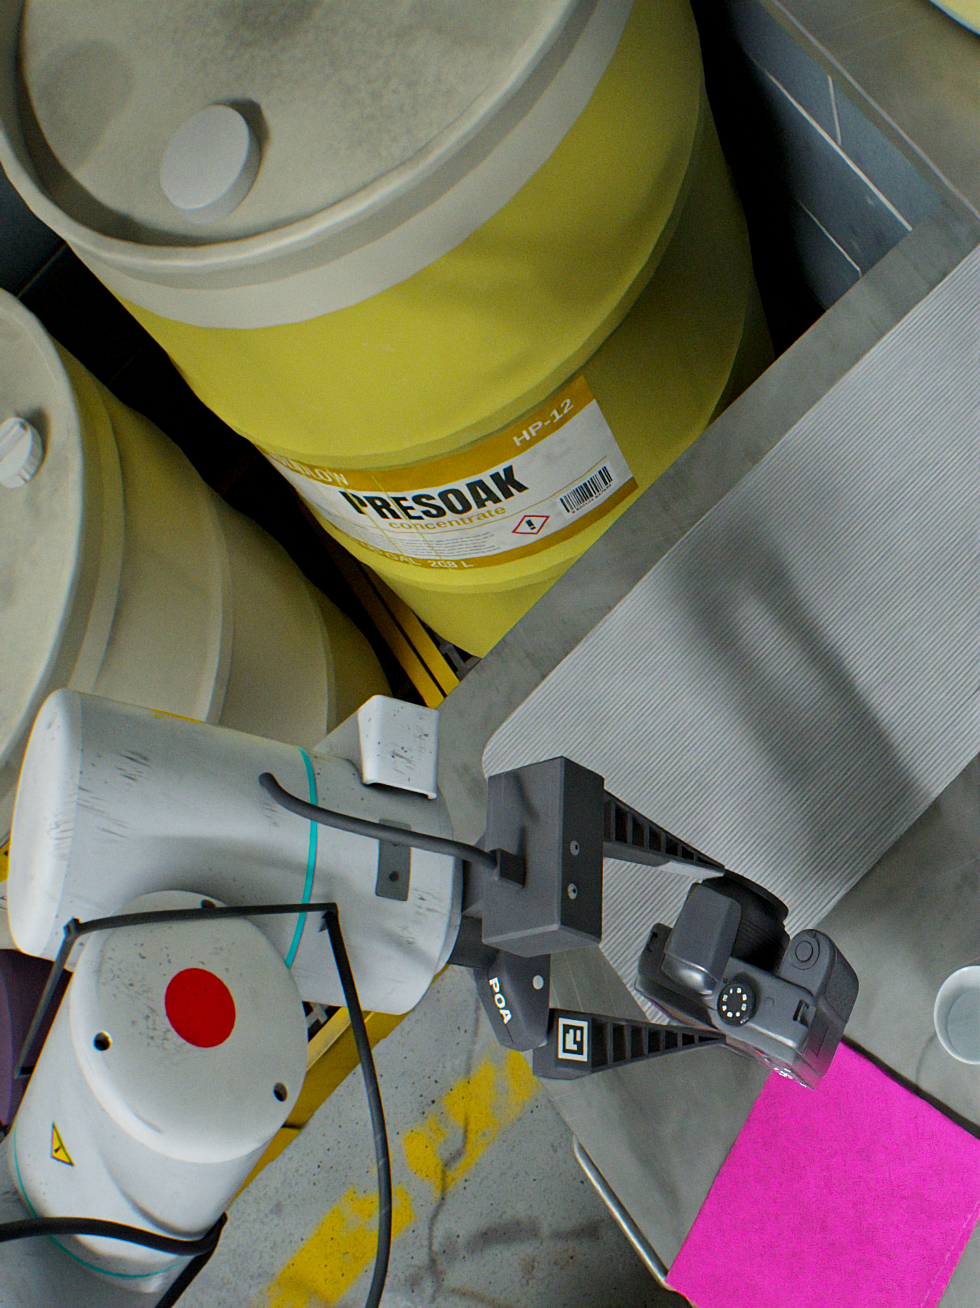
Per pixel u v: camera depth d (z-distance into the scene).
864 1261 0.949
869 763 1.016
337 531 1.559
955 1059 0.978
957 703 1.020
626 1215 1.065
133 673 1.212
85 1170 0.530
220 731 0.613
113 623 1.171
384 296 1.077
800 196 1.639
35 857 0.541
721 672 1.036
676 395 1.483
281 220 1.024
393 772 0.651
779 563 1.048
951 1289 0.951
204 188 1.009
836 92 1.354
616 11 1.078
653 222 1.272
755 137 1.636
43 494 1.153
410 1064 1.919
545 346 1.244
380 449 1.261
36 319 1.153
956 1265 0.953
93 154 1.053
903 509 1.049
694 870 0.818
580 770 0.646
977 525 1.043
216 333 1.087
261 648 1.445
